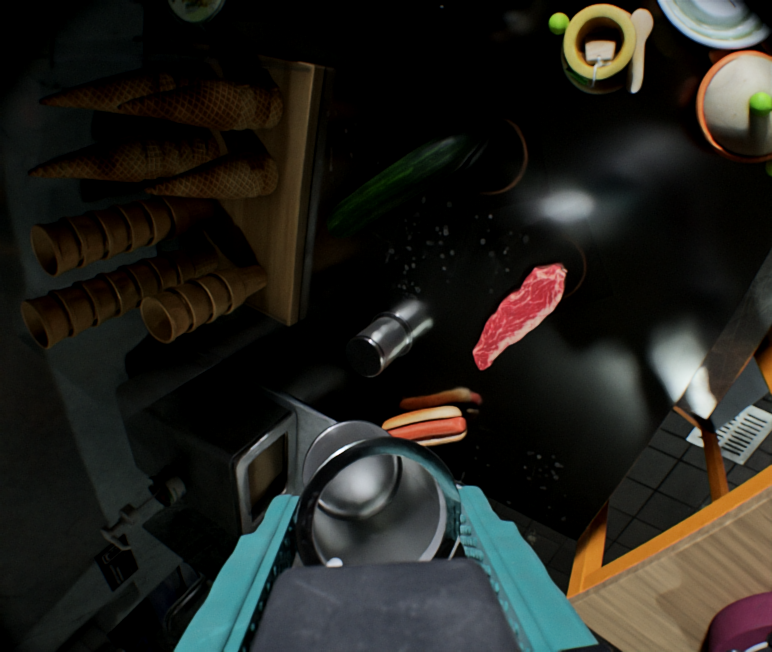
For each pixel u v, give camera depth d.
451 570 0.061
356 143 0.451
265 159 0.475
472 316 0.481
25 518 0.622
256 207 0.524
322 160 0.478
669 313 0.387
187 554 0.787
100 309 0.446
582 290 0.415
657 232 0.362
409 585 0.058
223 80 0.384
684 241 0.355
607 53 0.294
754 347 0.411
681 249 0.359
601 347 0.431
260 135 0.475
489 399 0.520
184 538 0.811
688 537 0.455
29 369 0.554
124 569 0.892
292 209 0.502
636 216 0.364
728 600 0.453
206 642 0.087
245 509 0.652
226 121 0.396
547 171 0.381
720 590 0.452
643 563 0.496
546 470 0.529
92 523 0.766
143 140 0.427
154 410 0.639
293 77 0.426
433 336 0.516
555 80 0.345
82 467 0.702
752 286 0.389
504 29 0.343
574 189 0.378
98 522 0.779
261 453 0.691
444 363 0.526
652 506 1.503
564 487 0.528
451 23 0.358
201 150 0.487
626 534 1.608
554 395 0.479
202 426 0.628
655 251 0.370
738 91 0.233
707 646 0.496
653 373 0.418
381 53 0.396
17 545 0.620
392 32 0.383
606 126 0.344
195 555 0.789
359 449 0.150
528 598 0.101
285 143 0.466
